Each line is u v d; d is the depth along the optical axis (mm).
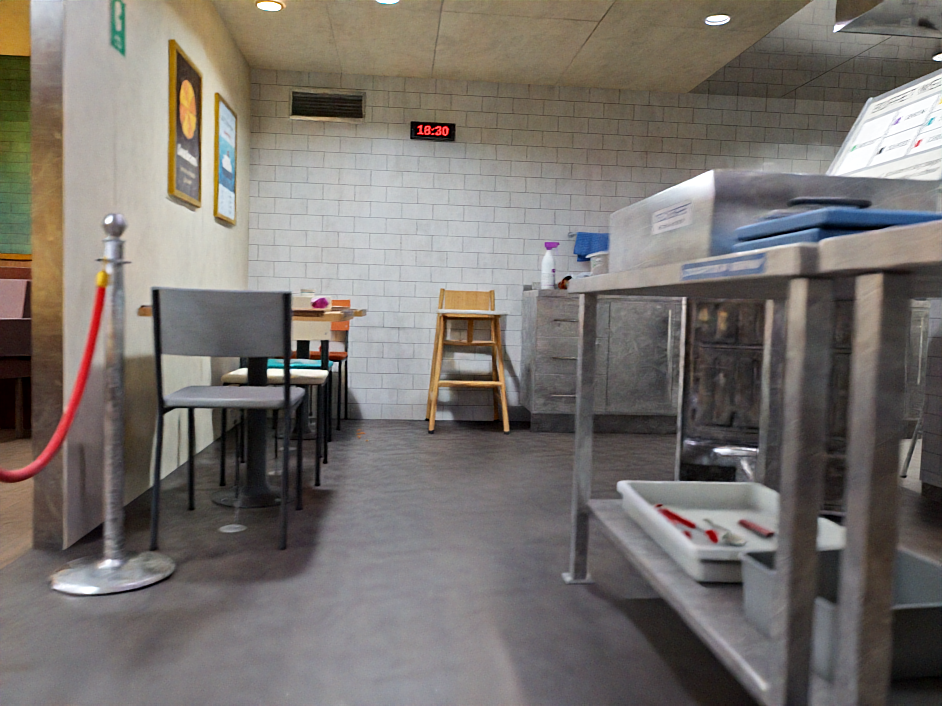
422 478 3407
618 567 2288
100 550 2306
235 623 1810
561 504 3018
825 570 1377
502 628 1825
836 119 5343
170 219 3288
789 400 996
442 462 3775
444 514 2822
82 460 2417
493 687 1538
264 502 2876
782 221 1046
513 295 5207
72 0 2265
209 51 3883
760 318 2909
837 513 2817
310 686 1521
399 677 1569
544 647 1728
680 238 1379
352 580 2116
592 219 5226
